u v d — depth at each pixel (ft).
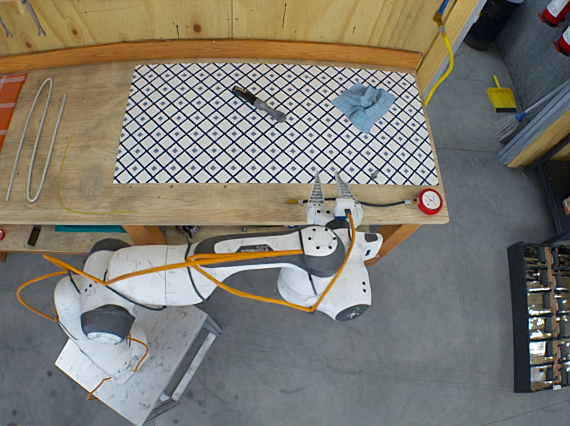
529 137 7.675
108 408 5.890
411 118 5.191
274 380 6.499
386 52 5.215
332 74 5.293
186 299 2.189
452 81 9.550
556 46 7.221
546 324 6.943
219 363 6.487
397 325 7.113
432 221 4.681
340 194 3.071
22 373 5.808
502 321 7.372
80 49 4.616
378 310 7.176
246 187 4.524
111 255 2.359
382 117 5.129
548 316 7.068
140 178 4.396
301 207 4.519
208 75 5.039
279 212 4.464
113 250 2.383
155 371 4.028
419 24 4.799
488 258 7.846
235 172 4.571
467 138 8.916
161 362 4.076
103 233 6.119
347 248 2.568
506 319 7.398
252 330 6.772
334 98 5.141
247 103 4.943
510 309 7.488
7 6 3.757
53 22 4.156
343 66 5.380
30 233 5.914
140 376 3.981
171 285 2.119
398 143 5.009
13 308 6.211
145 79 4.908
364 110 5.031
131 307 2.259
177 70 5.017
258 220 4.398
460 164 8.607
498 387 6.852
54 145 4.406
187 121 4.743
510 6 8.495
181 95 4.875
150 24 4.538
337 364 6.729
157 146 4.570
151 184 4.390
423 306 7.304
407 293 7.362
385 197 4.702
